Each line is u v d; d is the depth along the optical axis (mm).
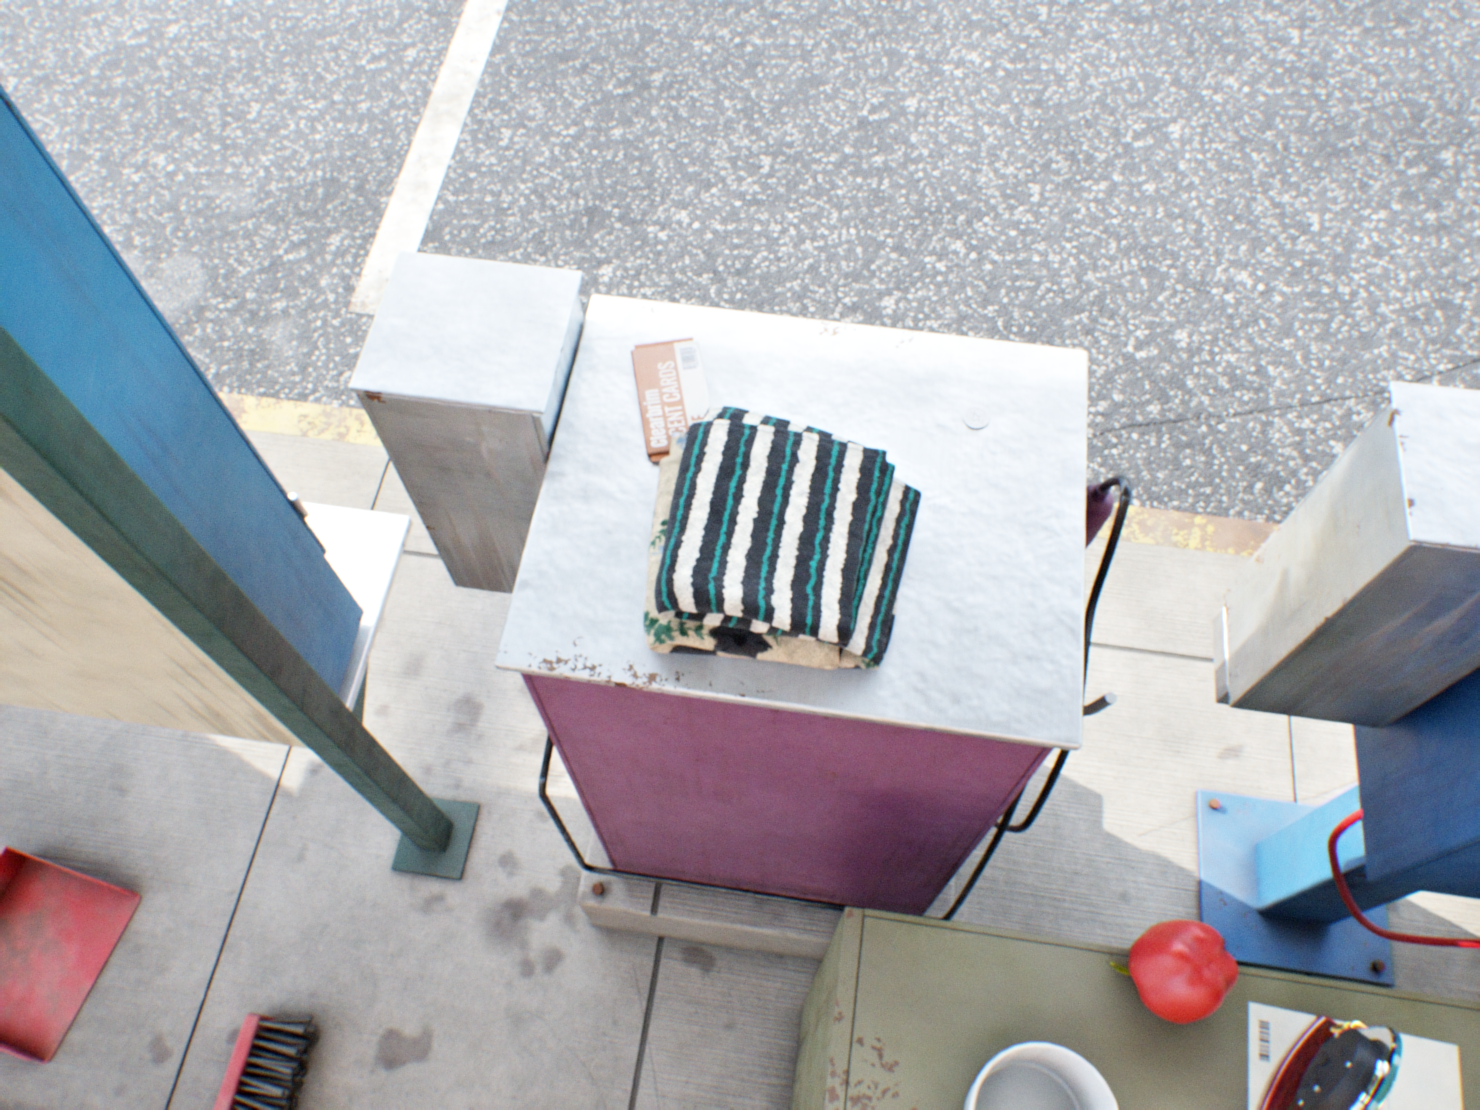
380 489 2271
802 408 1061
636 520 1008
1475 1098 979
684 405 1055
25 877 1924
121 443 1005
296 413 2355
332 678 1519
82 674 1376
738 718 1003
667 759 1147
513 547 1252
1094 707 1083
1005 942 1042
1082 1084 951
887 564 969
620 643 954
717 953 1861
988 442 1042
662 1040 1801
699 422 1001
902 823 1225
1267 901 1840
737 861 1514
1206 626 2119
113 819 1971
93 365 954
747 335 1101
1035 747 954
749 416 1004
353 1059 1793
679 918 1700
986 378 1075
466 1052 1796
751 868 1539
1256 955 1841
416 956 1863
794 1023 1811
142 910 1900
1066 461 1032
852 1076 992
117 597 1117
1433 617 1042
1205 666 2082
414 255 1083
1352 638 1101
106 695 1445
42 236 875
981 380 1074
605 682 943
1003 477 1025
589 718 1067
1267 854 1864
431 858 1926
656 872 1660
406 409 1030
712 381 1076
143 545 955
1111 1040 1003
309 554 1402
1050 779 1155
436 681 2082
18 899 1907
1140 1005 1016
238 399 2372
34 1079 1784
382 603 1633
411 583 2174
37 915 1895
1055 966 1032
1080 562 985
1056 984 1025
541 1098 1765
